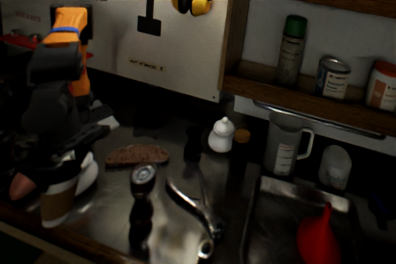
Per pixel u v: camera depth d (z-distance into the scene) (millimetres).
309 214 641
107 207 586
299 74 772
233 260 523
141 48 886
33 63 432
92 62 947
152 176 529
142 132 823
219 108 1006
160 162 714
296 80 676
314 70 770
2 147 573
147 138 802
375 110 580
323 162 730
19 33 1002
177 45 851
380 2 524
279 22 766
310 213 644
